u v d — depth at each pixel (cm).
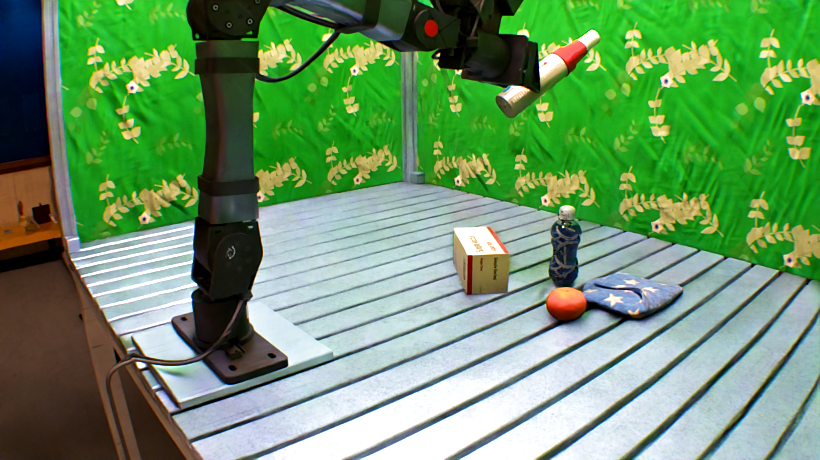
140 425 184.9
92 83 106.3
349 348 70.1
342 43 141.6
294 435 53.1
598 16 109.7
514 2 81.3
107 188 113.1
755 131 90.0
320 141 143.8
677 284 86.9
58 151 102.8
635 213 112.6
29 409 186.5
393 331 74.5
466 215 127.5
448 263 98.5
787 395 54.5
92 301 86.0
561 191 125.9
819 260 84.3
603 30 109.6
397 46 75.0
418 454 50.4
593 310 79.1
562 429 53.2
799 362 60.8
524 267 96.6
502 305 81.7
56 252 350.3
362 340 72.1
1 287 301.9
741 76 89.9
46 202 340.5
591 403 57.2
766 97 87.1
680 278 89.3
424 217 126.3
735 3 87.3
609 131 113.7
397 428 54.4
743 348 66.2
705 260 97.0
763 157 89.8
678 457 47.4
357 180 153.2
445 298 84.4
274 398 59.3
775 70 84.6
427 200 140.9
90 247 108.5
